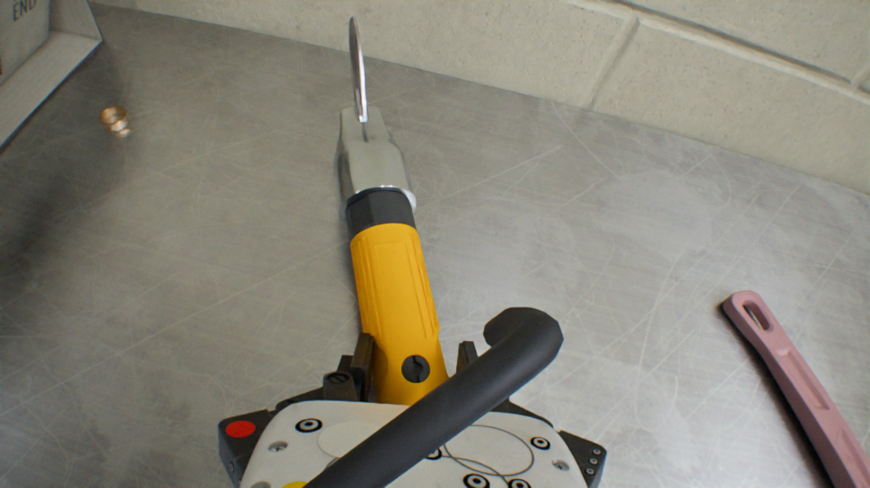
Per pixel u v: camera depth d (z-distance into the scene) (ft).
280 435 0.449
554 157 1.225
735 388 0.926
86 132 1.057
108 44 1.239
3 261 0.850
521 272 1.012
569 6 1.166
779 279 1.107
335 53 1.337
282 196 1.034
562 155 1.234
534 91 1.395
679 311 1.014
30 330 0.788
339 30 1.349
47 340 0.785
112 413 0.739
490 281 0.989
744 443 0.862
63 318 0.812
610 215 1.140
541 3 1.174
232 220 0.982
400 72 1.329
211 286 0.894
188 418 0.757
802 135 1.310
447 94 1.305
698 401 0.901
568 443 0.564
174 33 1.298
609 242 1.093
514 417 0.528
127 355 0.797
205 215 0.979
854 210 1.307
